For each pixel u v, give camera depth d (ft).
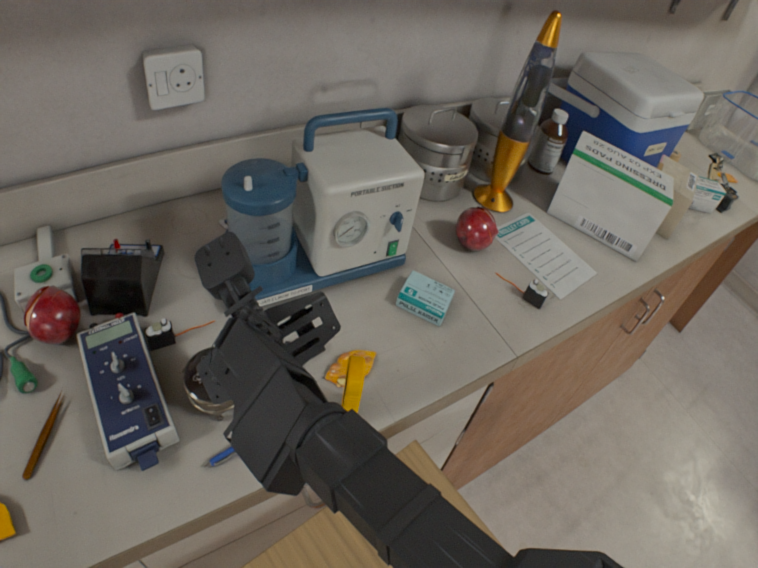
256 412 0.997
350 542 1.972
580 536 4.881
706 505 5.326
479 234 2.907
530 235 3.304
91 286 2.165
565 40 4.008
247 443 0.977
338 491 0.827
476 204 3.444
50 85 2.138
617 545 4.858
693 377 6.743
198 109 2.697
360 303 2.627
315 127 2.261
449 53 3.441
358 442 0.901
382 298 2.678
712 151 5.213
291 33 2.695
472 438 3.520
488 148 3.492
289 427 0.937
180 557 2.076
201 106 2.695
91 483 1.741
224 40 2.505
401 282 2.786
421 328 2.582
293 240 2.576
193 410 2.042
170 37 2.328
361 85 3.228
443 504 0.797
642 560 4.773
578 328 2.886
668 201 2.976
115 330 2.075
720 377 6.841
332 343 2.418
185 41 2.388
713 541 5.020
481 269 2.981
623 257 3.355
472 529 0.755
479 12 3.315
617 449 5.699
